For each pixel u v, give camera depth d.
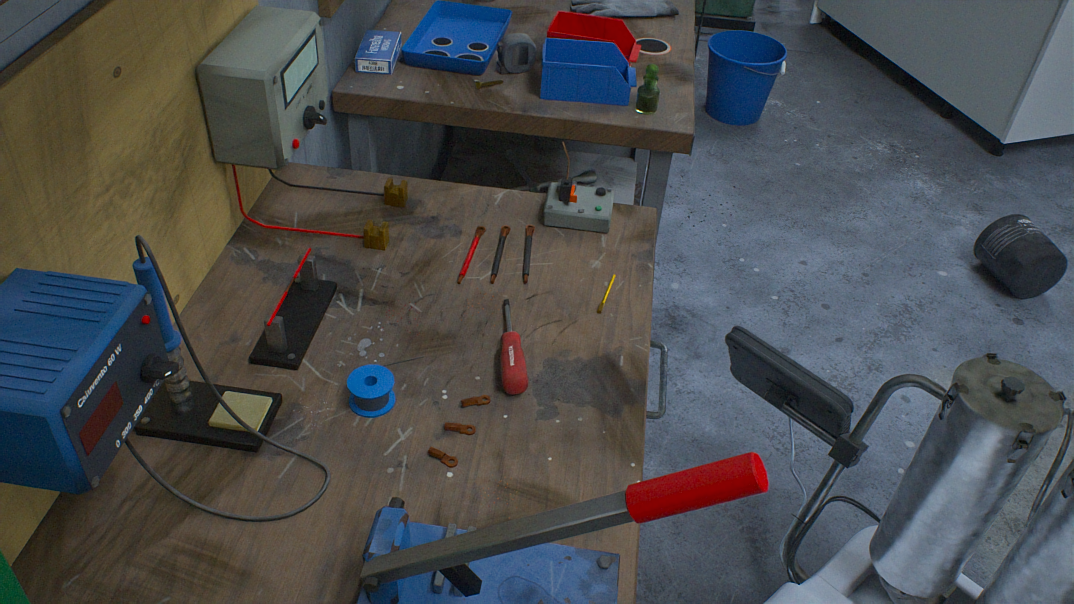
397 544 0.793
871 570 1.784
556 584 0.858
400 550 0.768
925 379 1.634
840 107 3.576
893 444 2.225
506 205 1.373
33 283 0.783
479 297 1.204
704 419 2.254
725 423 2.248
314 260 1.152
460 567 0.773
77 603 0.838
